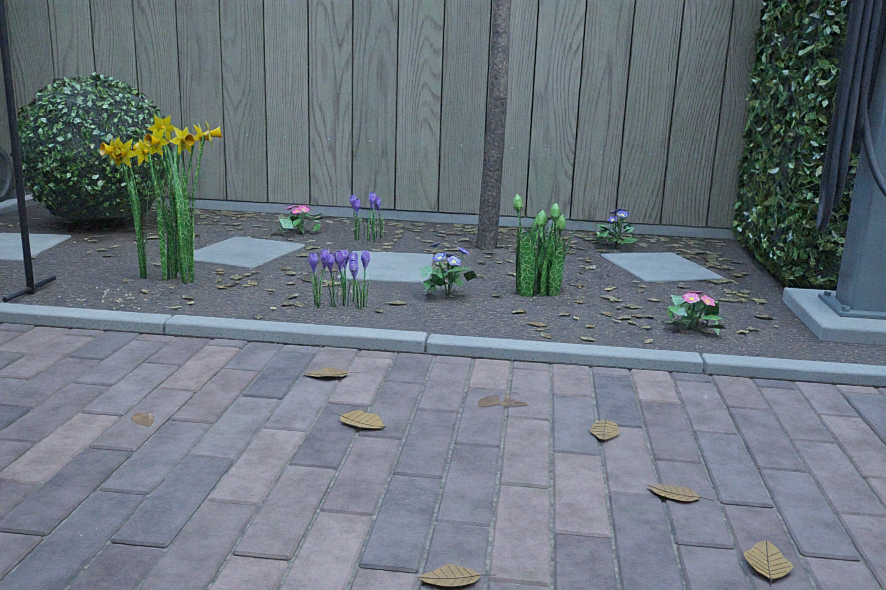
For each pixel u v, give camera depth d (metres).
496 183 2.326
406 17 2.554
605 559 0.934
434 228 2.634
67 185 2.278
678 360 1.503
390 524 0.987
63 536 0.940
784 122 2.073
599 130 2.580
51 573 0.875
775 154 2.160
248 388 1.361
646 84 2.529
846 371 1.476
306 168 2.718
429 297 1.897
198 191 2.780
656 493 1.081
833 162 1.675
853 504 1.071
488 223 2.356
